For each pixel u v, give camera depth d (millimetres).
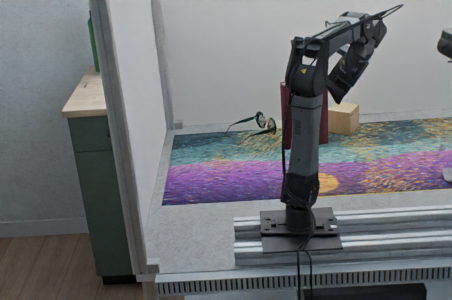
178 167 2095
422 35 2245
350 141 2172
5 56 3034
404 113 2350
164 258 1645
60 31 2979
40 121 3171
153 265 1582
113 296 2926
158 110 2195
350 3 2201
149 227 1783
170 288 1572
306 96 1560
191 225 1776
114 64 1365
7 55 3031
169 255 1656
